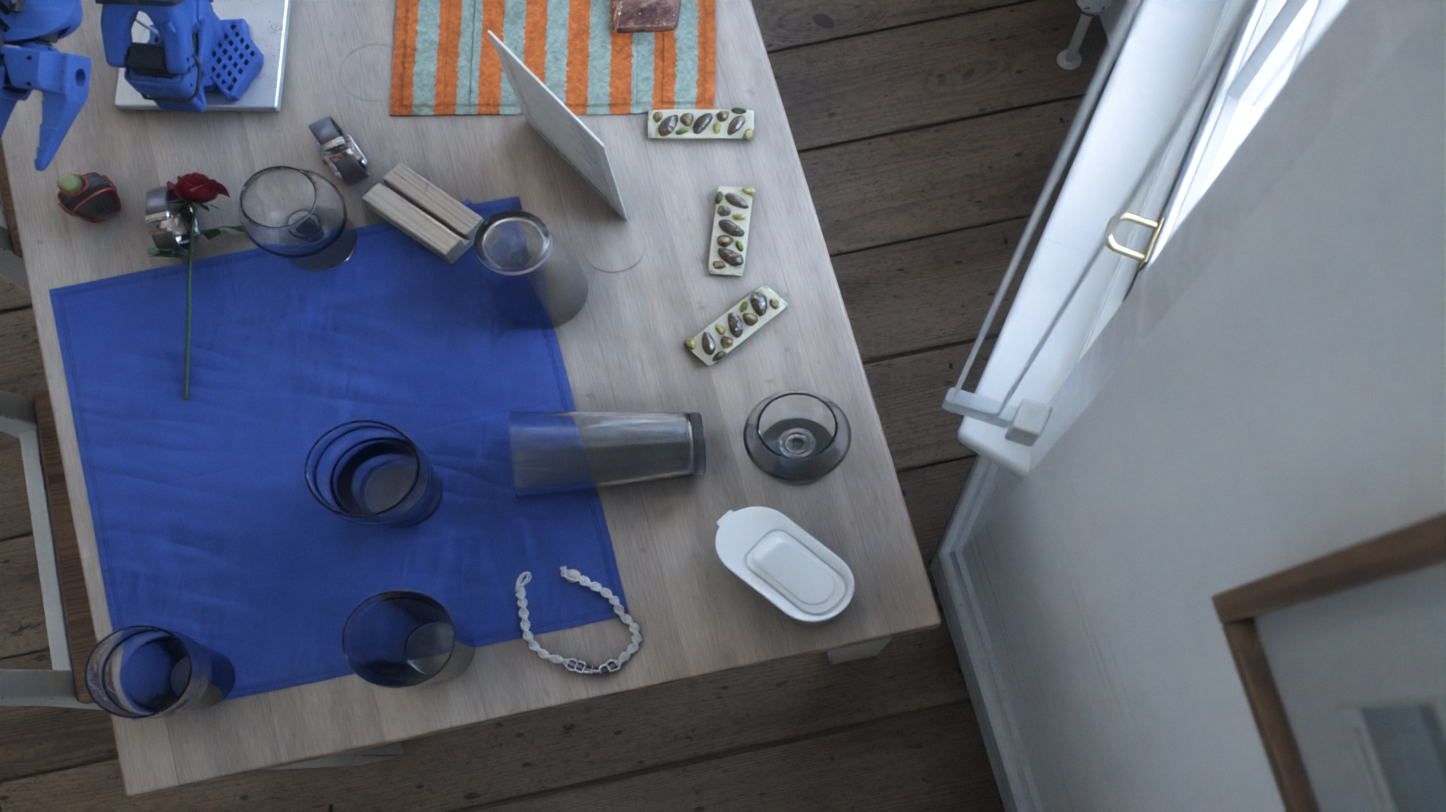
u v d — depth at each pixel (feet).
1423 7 1.841
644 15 5.384
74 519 5.088
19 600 7.495
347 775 7.309
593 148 4.752
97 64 5.426
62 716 7.377
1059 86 8.016
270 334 5.211
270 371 5.184
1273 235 2.436
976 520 6.776
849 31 8.094
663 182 5.317
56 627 6.048
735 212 5.262
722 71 5.402
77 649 5.958
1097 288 5.091
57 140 4.312
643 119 5.367
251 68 5.320
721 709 7.361
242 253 5.272
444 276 5.249
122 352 5.202
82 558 5.060
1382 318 2.141
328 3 5.468
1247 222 2.526
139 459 5.124
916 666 7.396
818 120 7.986
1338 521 2.499
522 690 4.958
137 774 4.912
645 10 5.387
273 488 5.100
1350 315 2.240
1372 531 2.377
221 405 5.161
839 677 7.388
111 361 5.195
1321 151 2.184
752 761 7.309
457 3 5.455
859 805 7.262
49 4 4.243
